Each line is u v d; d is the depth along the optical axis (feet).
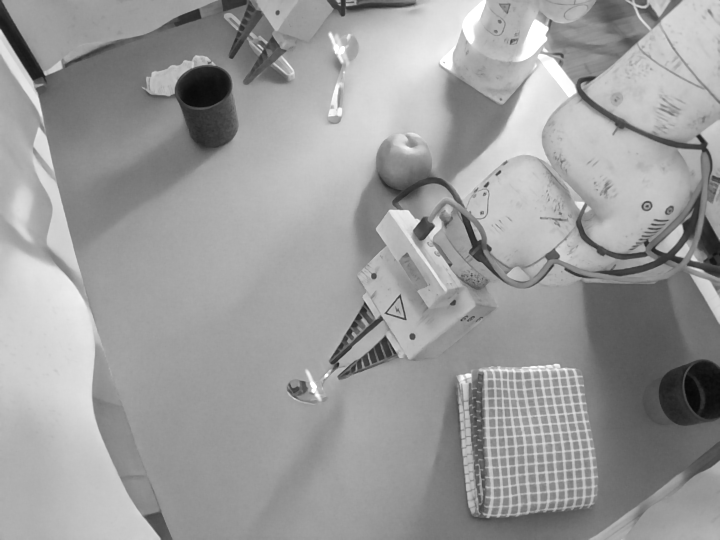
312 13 1.913
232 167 2.440
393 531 1.921
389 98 2.651
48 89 2.550
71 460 1.564
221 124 2.288
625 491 2.020
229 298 2.211
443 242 1.536
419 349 1.568
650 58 1.010
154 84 2.574
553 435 1.875
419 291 1.399
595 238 1.303
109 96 2.551
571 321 2.281
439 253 1.433
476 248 1.424
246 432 2.019
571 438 1.877
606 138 1.133
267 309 2.206
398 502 1.962
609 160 1.154
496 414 1.872
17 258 1.579
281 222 2.355
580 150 1.189
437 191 2.469
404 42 2.806
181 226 2.314
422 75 2.725
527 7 2.233
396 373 2.146
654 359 2.242
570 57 6.882
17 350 1.460
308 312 2.214
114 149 2.437
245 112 2.560
